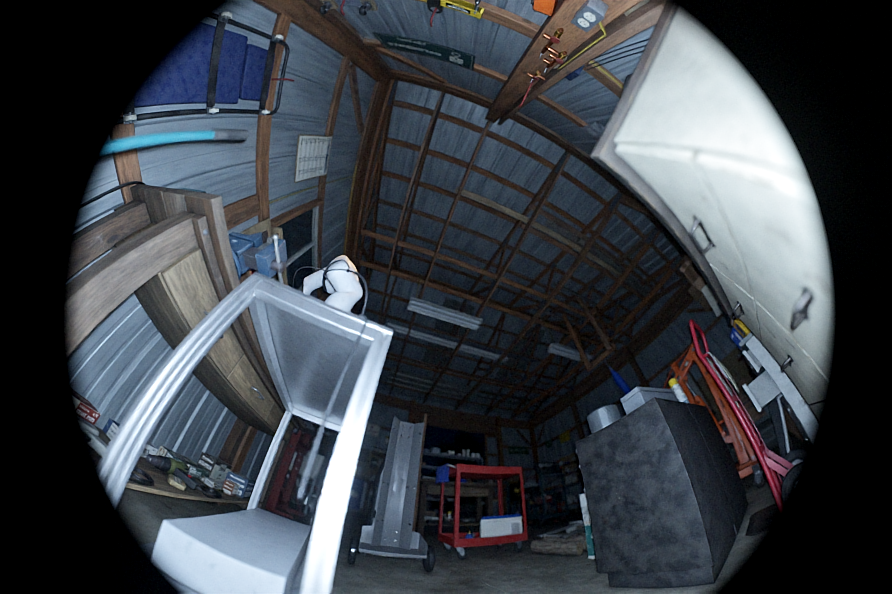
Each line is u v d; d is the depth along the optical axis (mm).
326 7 325
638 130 193
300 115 937
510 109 1343
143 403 133
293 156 1126
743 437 625
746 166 61
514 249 3240
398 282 5271
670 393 772
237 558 141
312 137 1146
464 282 5181
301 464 1993
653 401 626
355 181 2294
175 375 200
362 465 4651
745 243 135
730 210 122
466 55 834
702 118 90
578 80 687
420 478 2598
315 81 851
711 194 137
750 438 310
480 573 792
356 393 389
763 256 110
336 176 1860
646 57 130
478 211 3465
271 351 609
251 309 458
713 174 105
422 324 5801
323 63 775
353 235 3024
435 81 1506
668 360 3384
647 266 3498
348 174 2096
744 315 339
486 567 900
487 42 666
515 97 1046
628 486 562
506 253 4167
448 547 1352
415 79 1546
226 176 660
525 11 346
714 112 73
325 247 2310
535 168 2618
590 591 363
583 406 5477
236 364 624
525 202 3143
